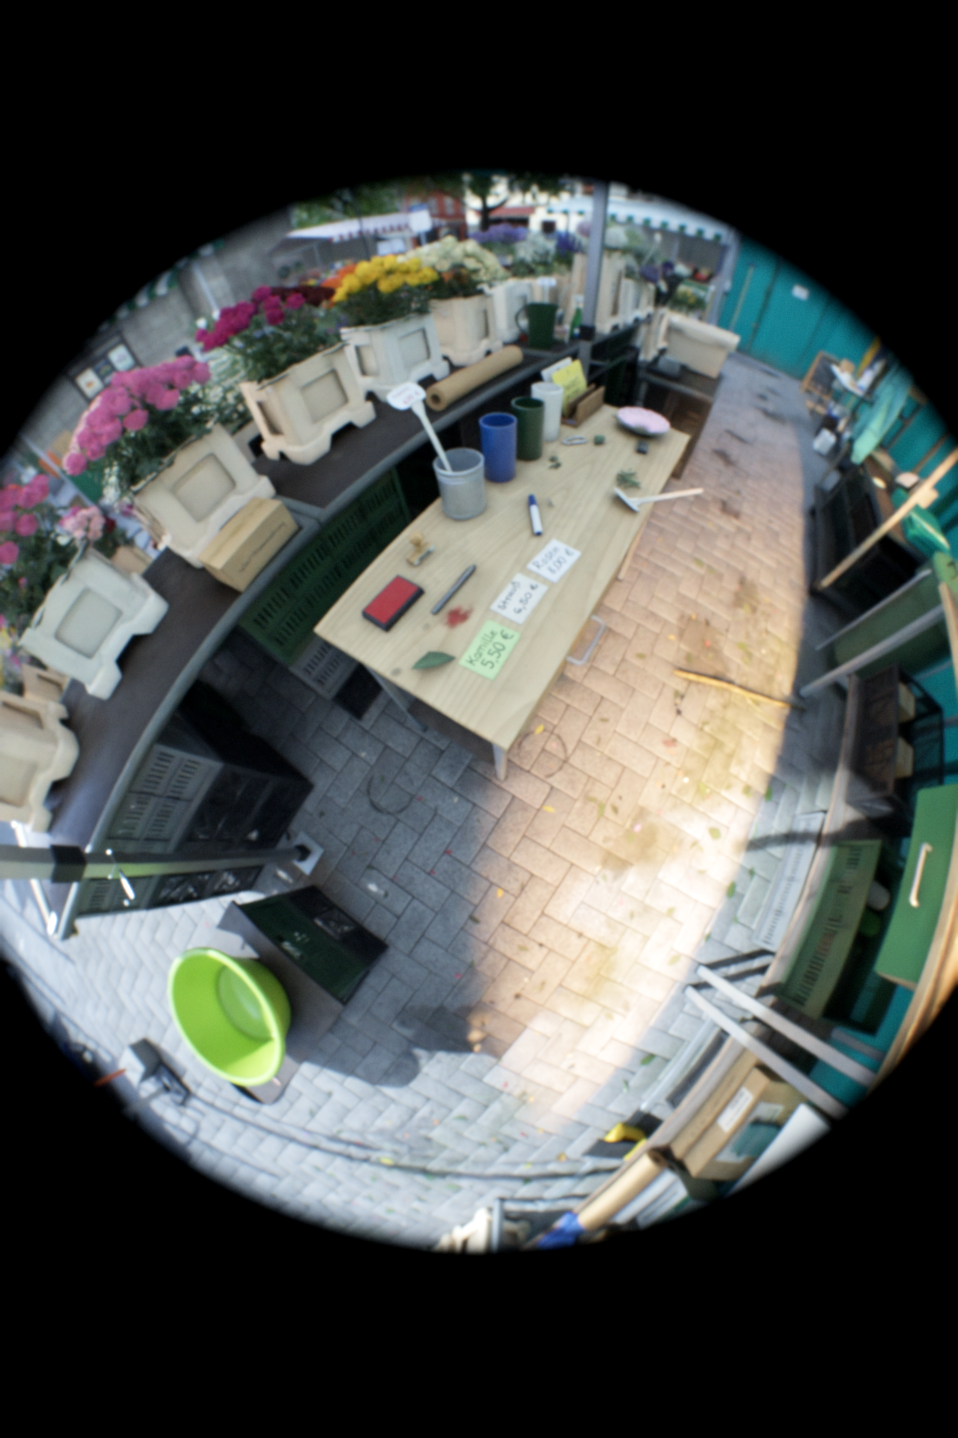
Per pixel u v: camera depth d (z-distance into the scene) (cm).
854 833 86.0
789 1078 38.2
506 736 55.0
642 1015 97.2
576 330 101.9
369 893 119.7
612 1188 47.6
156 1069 82.1
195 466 52.4
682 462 173.9
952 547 94.9
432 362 84.7
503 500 73.1
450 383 75.5
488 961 109.4
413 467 121.6
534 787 130.0
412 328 69.7
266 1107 83.0
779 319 228.0
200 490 57.3
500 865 121.3
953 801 37.1
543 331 92.7
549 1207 61.6
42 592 35.1
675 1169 47.2
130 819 57.9
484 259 59.8
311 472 75.1
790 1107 43.4
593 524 69.3
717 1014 75.6
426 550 66.6
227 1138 72.0
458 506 67.4
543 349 100.7
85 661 48.8
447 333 86.8
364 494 79.4
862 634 108.4
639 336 159.3
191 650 58.4
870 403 82.2
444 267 59.5
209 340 40.7
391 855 124.2
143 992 99.7
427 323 71.7
